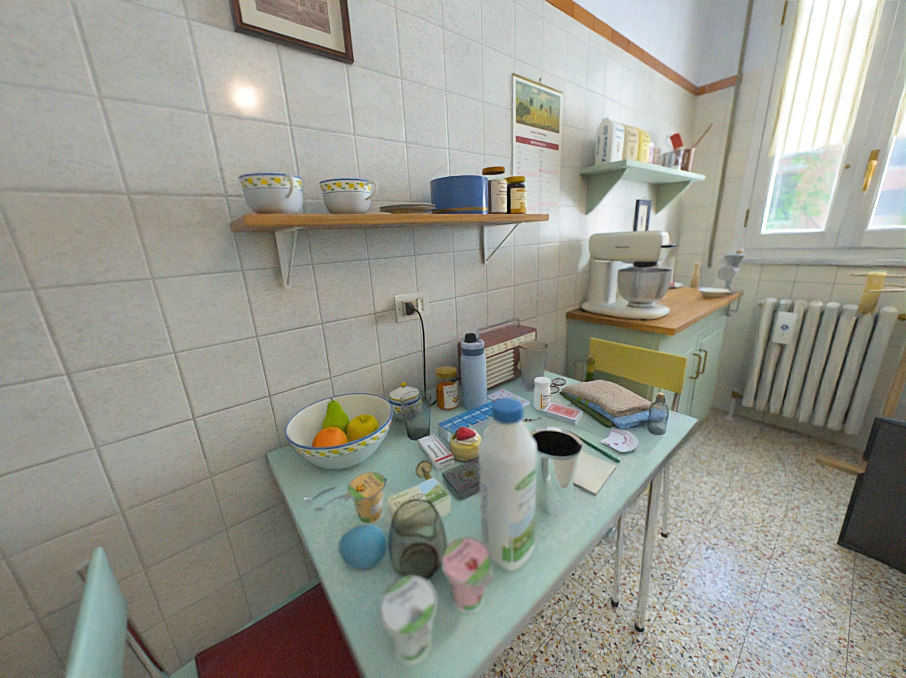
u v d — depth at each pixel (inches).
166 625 29.64
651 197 75.32
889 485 46.16
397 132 34.84
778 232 74.92
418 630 14.50
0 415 21.48
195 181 25.42
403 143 35.48
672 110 74.04
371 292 36.27
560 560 20.06
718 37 75.77
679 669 38.07
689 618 42.95
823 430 75.85
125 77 22.23
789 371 75.46
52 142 20.81
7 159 19.87
